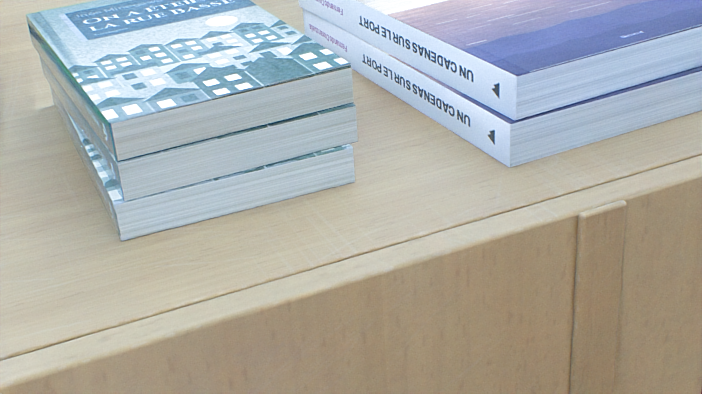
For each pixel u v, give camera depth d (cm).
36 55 64.8
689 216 44.9
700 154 46.2
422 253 39.8
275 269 39.5
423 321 40.8
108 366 35.4
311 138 44.2
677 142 47.2
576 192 43.4
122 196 41.5
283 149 43.8
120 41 48.9
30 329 36.9
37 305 38.3
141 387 36.3
